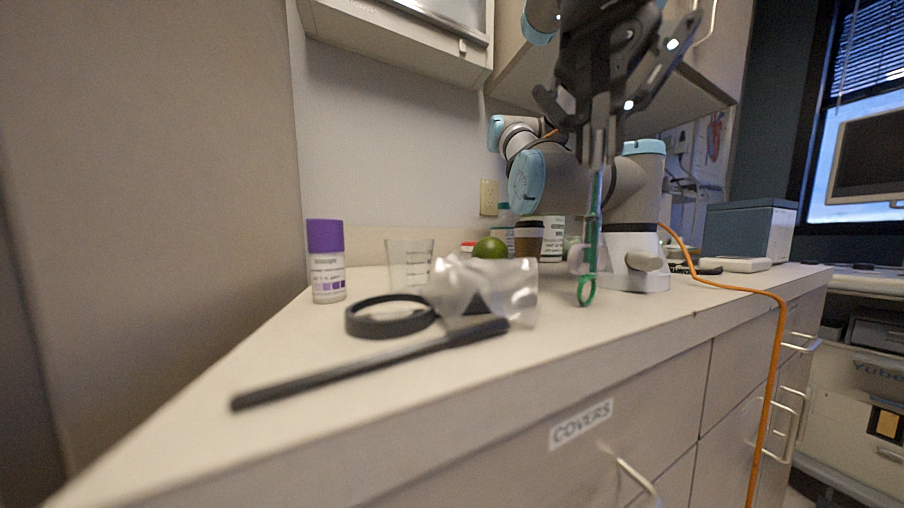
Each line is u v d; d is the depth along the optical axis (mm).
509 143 398
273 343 140
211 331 187
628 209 287
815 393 733
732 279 363
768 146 1306
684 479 249
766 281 347
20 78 88
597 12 183
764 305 301
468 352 130
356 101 490
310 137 462
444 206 606
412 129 548
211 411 86
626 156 283
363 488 84
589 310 206
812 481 826
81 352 103
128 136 128
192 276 170
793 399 505
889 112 756
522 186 283
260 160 290
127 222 125
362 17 405
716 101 645
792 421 371
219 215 204
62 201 99
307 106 454
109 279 116
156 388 138
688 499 262
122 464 66
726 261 439
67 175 101
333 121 476
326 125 471
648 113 708
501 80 562
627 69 183
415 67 519
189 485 62
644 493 206
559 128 222
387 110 519
